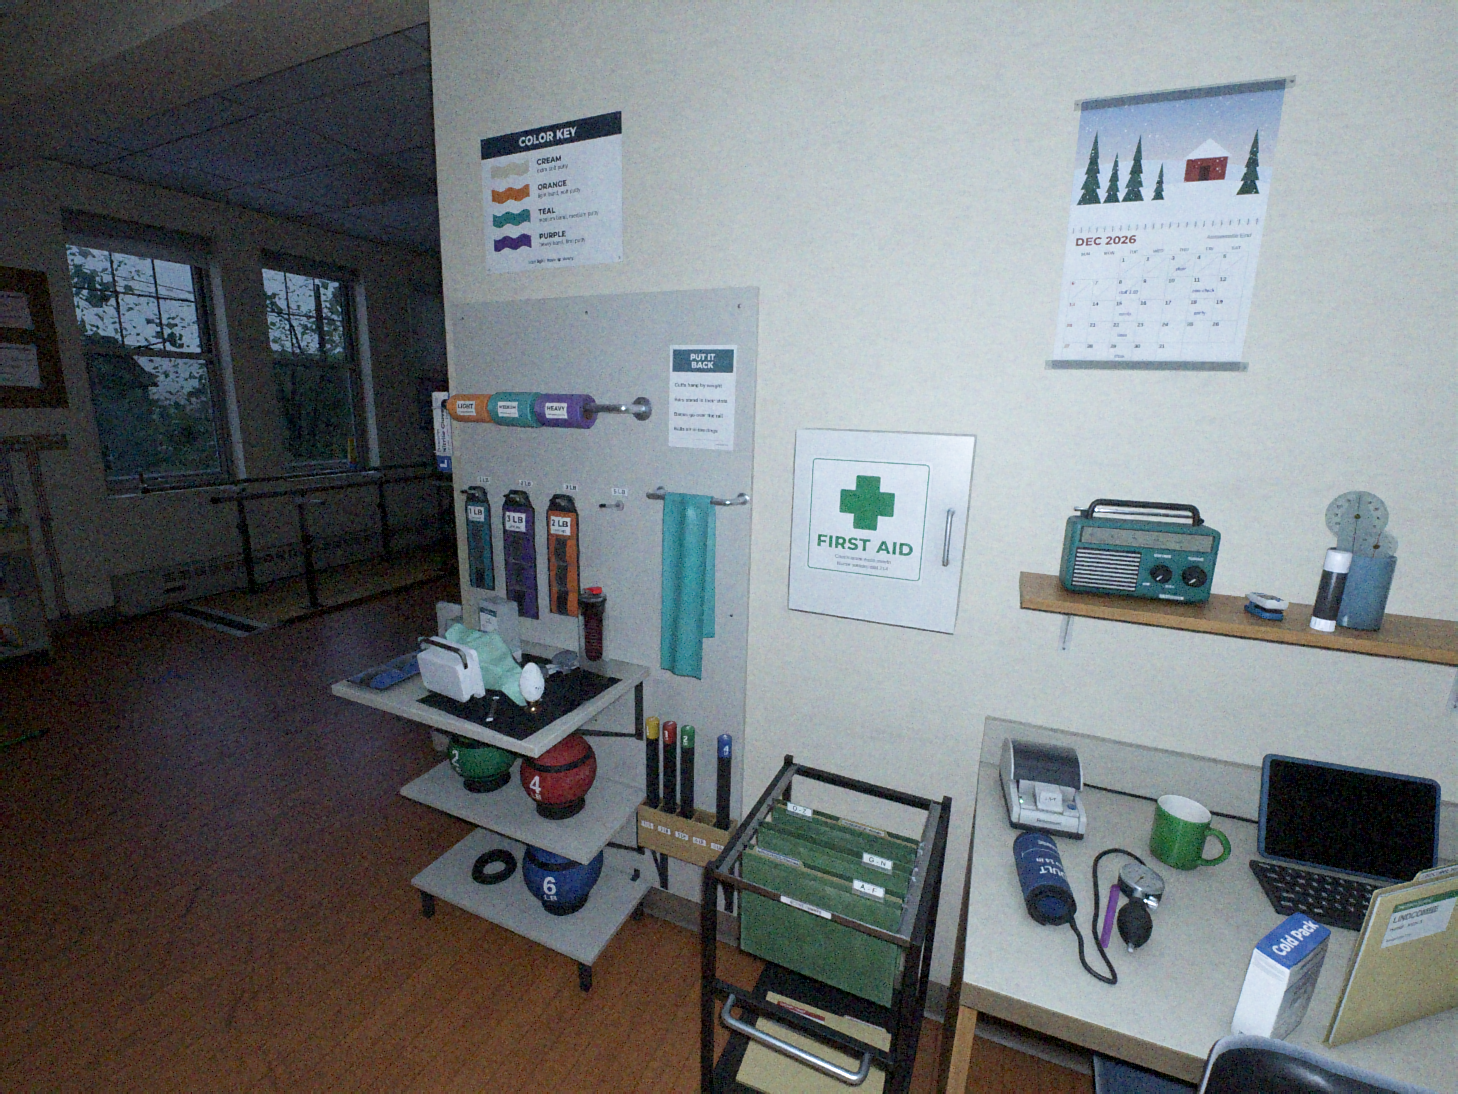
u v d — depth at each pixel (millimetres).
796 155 1275
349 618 4208
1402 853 981
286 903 1805
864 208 1243
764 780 1594
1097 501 1083
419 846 2070
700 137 1346
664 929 1772
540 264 1566
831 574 1277
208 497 4461
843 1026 1389
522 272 1594
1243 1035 623
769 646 1515
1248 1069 600
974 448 1160
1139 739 1226
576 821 1588
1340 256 970
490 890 1733
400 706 1389
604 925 1628
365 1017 1474
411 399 5962
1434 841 970
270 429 4808
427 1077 1345
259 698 3046
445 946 1687
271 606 4284
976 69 1120
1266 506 1073
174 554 4300
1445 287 926
